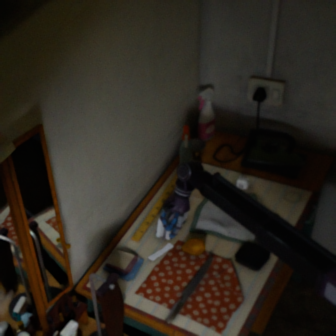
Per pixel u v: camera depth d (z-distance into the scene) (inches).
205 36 96.34
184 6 88.17
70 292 85.03
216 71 99.23
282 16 86.49
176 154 103.79
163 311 77.93
